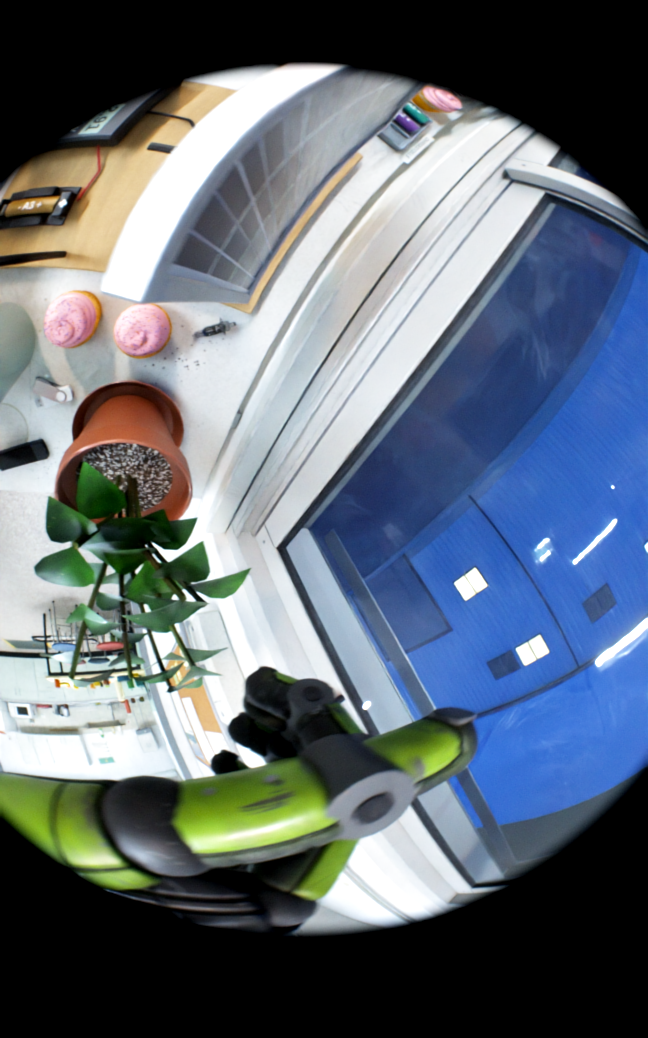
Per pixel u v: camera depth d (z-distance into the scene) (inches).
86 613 5.50
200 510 21.06
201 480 17.27
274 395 12.35
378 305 9.33
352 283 8.98
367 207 7.81
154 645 7.53
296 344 10.99
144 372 10.20
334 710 2.32
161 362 10.27
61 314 5.03
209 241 2.02
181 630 15.83
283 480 16.36
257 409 13.34
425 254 7.68
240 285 4.82
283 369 11.68
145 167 2.64
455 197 5.14
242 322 10.51
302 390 12.78
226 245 2.53
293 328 12.06
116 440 7.13
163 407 11.95
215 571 18.23
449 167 3.82
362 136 1.99
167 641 36.20
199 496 18.35
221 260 2.79
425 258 7.86
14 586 52.56
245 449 14.31
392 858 4.62
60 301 4.83
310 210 6.61
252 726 3.05
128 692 116.54
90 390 9.31
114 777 75.74
